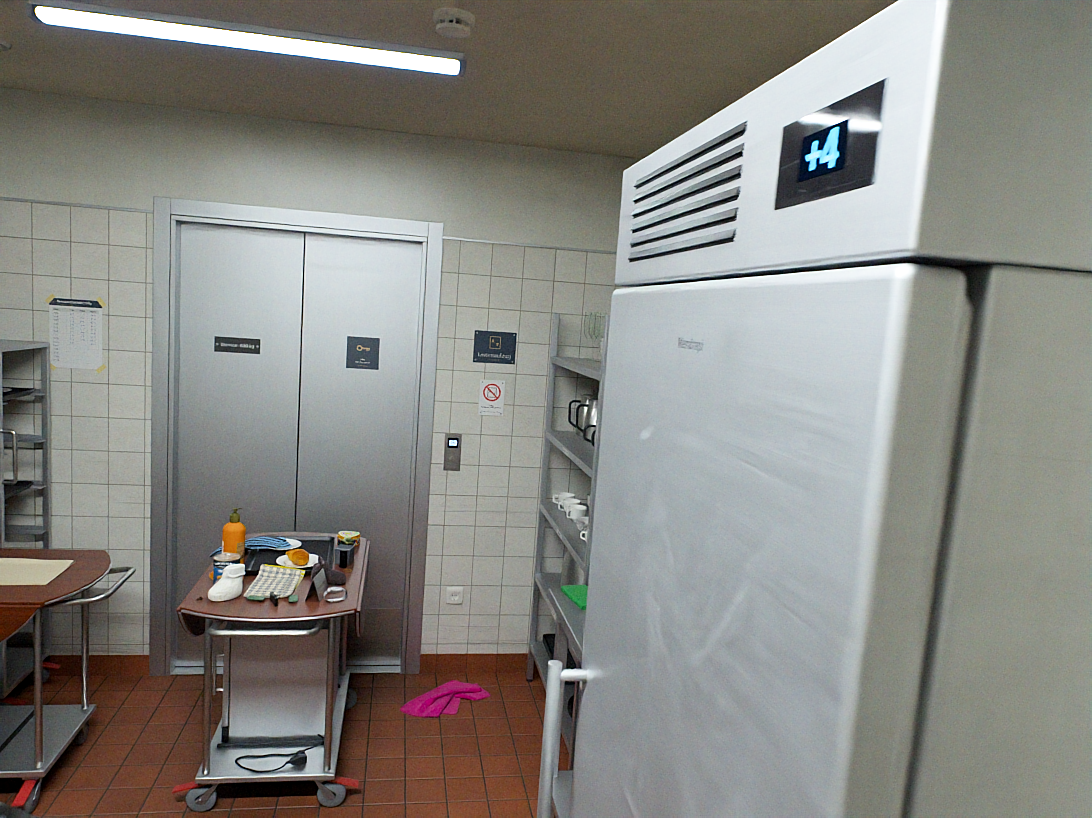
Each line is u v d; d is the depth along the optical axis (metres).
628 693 1.014
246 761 2.794
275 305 3.625
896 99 0.520
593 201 3.730
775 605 0.640
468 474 3.809
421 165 3.576
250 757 2.820
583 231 3.741
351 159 3.522
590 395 3.619
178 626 3.750
